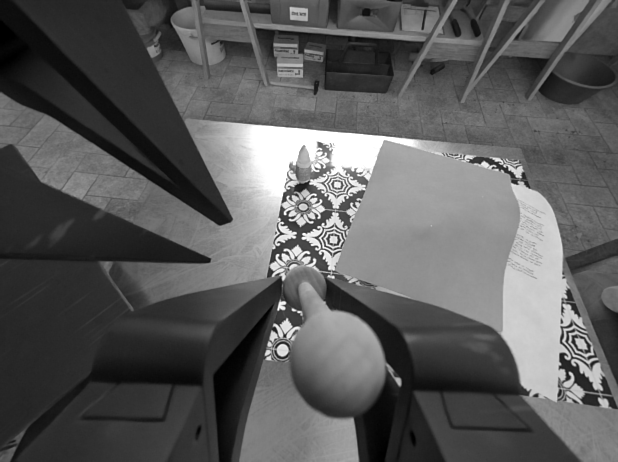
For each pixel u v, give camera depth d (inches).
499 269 12.80
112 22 2.01
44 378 9.30
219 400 2.74
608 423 10.13
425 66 64.90
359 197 15.05
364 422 2.62
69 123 2.75
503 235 13.07
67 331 10.06
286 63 58.83
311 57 64.58
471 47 49.96
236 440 2.56
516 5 61.47
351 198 15.00
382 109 56.61
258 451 9.56
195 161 2.71
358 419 2.78
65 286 10.89
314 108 56.31
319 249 13.39
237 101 56.89
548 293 12.50
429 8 54.73
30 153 48.25
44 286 10.88
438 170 15.93
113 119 2.29
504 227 13.15
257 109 55.75
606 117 56.55
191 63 63.43
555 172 48.69
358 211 13.85
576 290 12.64
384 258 12.41
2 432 8.57
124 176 46.16
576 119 56.09
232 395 2.79
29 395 9.06
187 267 12.96
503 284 12.60
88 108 2.68
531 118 56.02
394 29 50.56
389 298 2.88
